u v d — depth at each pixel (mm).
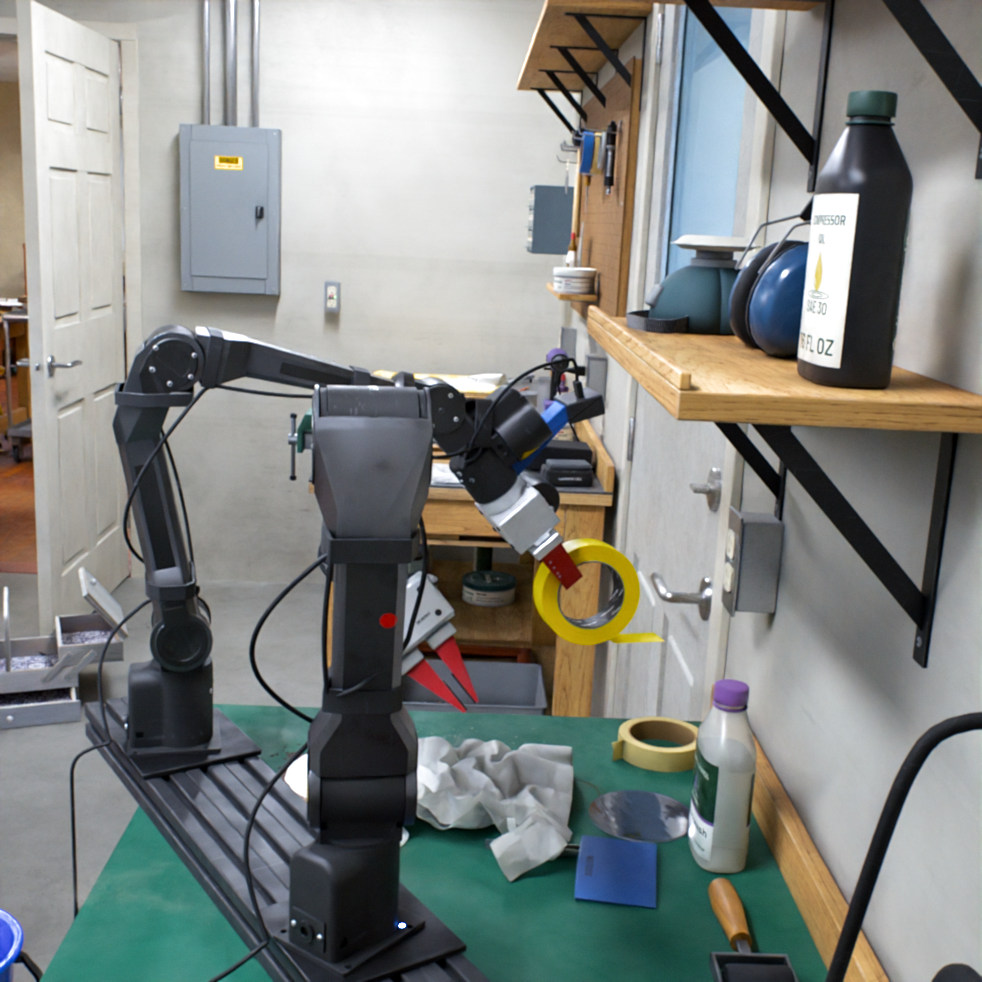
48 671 3521
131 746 1257
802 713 1237
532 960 1014
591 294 3082
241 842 1100
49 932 2477
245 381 4694
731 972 957
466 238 4590
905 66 1017
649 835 1231
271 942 963
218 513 4807
